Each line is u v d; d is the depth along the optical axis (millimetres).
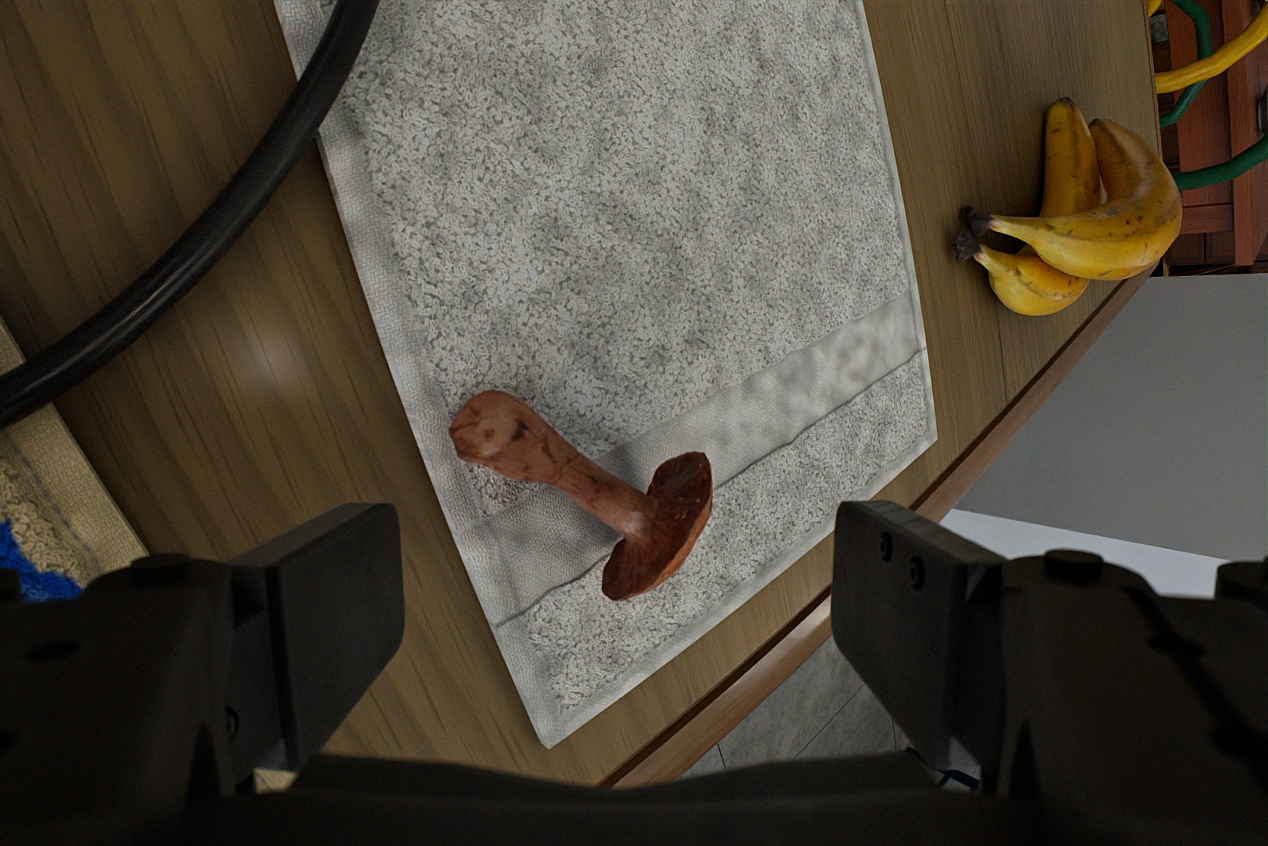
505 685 157
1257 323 920
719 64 177
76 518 98
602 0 152
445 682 147
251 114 114
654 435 173
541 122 146
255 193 108
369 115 123
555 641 159
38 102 93
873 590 82
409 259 131
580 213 154
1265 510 766
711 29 174
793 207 199
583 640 164
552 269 151
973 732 58
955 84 267
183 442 112
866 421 230
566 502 158
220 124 110
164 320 108
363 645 81
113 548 102
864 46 217
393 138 126
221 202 106
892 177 231
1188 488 850
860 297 223
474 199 138
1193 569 821
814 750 1578
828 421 216
